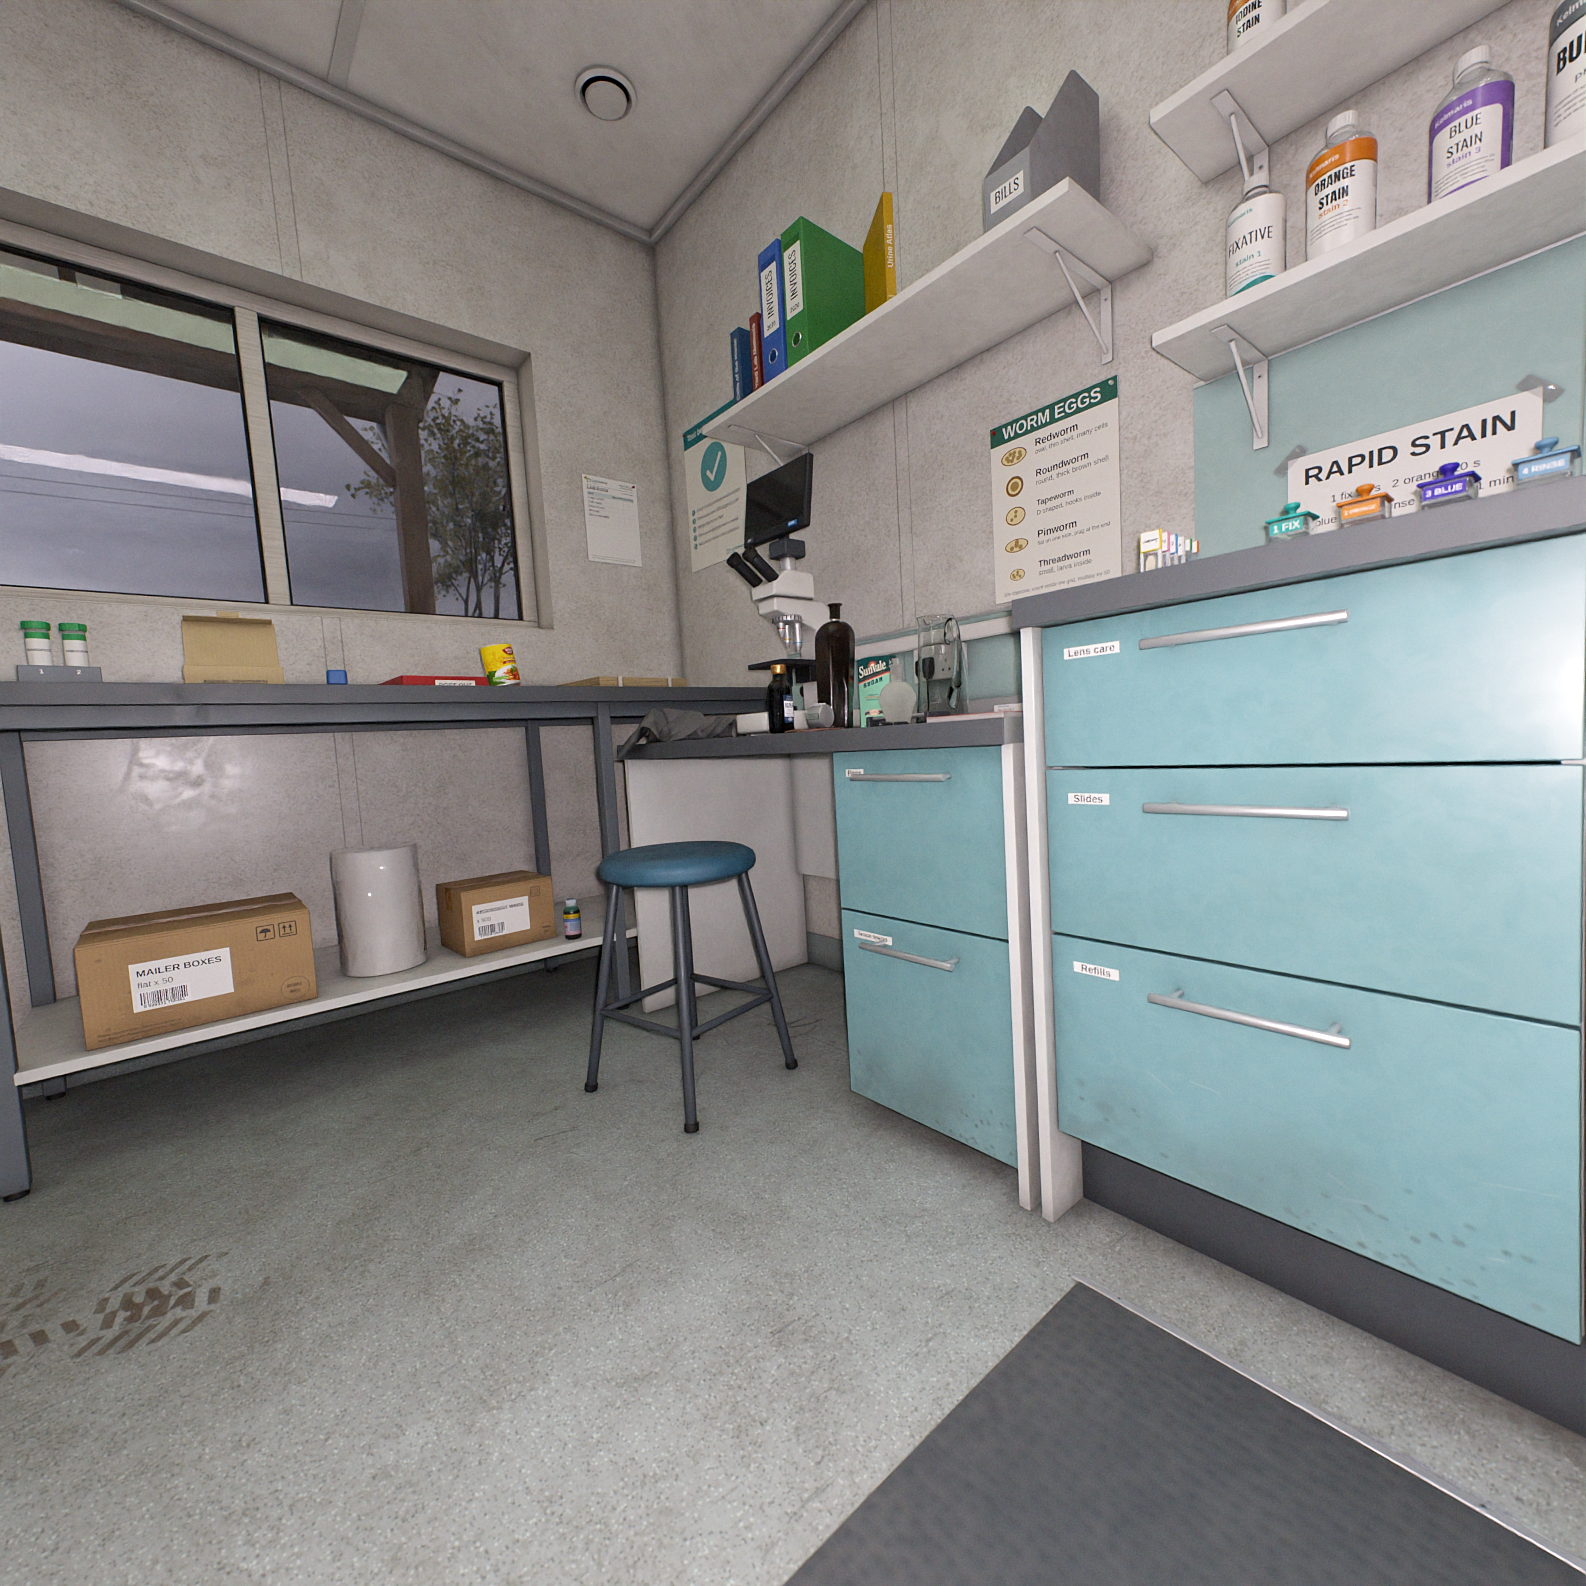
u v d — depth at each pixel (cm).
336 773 208.9
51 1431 83.4
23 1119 130.9
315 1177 130.1
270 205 197.8
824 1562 64.7
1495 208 93.4
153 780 184.0
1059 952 103.9
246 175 194.6
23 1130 130.2
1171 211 137.3
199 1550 69.6
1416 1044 74.4
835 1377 83.1
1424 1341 81.6
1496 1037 69.8
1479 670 68.4
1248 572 78.3
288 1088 167.0
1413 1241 76.2
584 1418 80.0
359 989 164.4
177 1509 73.6
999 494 169.3
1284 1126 84.1
